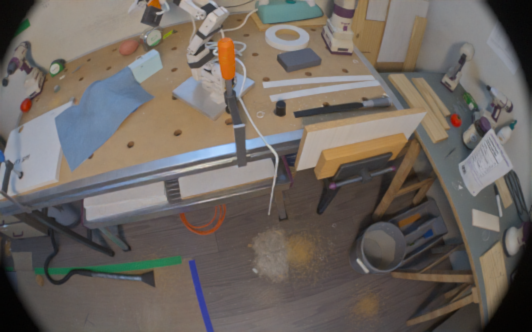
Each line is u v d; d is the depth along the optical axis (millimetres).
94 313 1034
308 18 869
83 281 1128
